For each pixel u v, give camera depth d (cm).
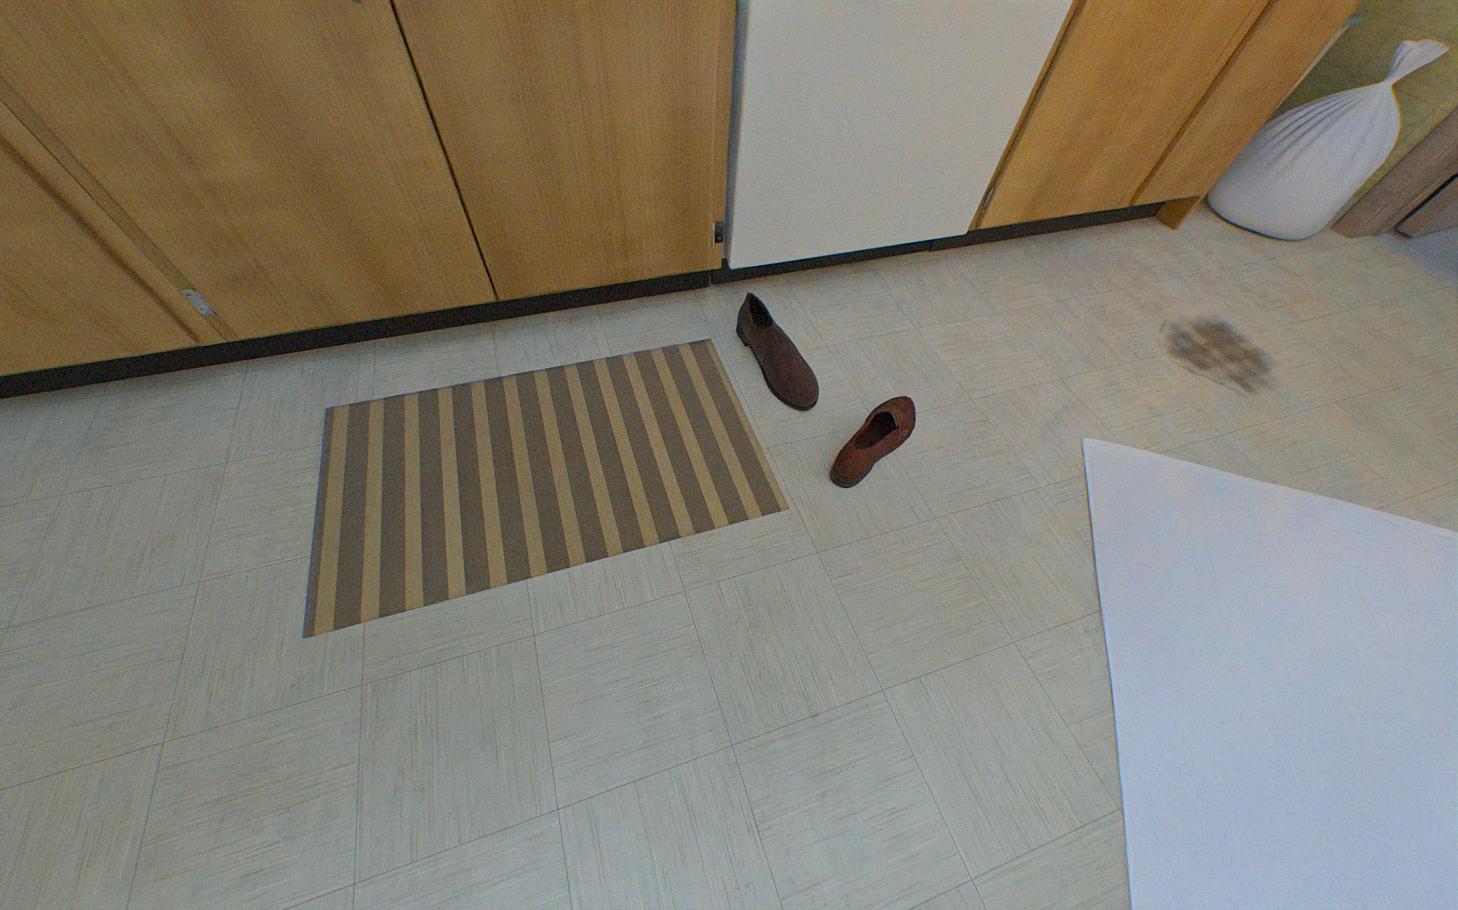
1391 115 133.1
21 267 74.0
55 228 71.8
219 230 77.9
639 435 98.6
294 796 64.7
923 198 112.5
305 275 86.5
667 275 110.9
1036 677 78.0
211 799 64.0
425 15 66.7
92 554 80.4
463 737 69.3
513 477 91.8
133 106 64.9
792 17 78.7
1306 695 78.5
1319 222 145.5
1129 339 123.9
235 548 82.2
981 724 73.9
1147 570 88.9
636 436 98.4
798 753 70.5
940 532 91.2
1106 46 99.2
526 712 71.4
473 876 61.3
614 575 83.3
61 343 83.1
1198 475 101.4
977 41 90.1
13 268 73.8
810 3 78.0
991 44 91.2
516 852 62.8
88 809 62.8
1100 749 73.0
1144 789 70.2
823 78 86.9
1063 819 68.0
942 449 101.7
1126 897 63.7
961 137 103.7
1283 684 79.3
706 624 79.7
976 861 64.9
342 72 68.5
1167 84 110.2
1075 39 96.2
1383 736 75.8
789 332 118.4
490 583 80.7
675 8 74.2
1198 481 100.6
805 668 76.9
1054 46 98.0
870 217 112.0
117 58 61.4
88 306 80.3
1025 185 119.7
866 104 92.6
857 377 111.5
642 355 110.6
